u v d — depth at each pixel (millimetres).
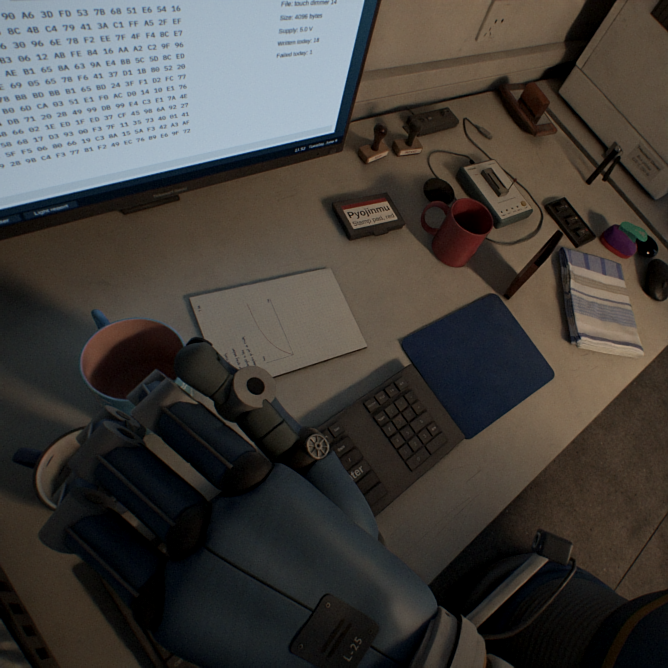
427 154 994
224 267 707
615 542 1606
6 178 461
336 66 608
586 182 1163
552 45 1213
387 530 627
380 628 277
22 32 375
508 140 1126
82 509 264
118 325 508
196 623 242
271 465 276
